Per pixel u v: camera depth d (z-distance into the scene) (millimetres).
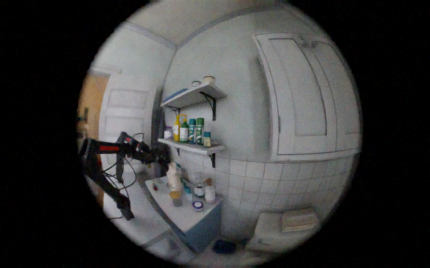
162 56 990
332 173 134
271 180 369
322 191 146
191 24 663
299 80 174
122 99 532
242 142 479
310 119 162
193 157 677
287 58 185
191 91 449
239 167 477
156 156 578
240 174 470
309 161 260
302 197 228
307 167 261
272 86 223
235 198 467
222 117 552
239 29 485
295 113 193
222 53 578
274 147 218
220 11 438
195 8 337
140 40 467
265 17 297
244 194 439
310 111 161
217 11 438
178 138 614
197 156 653
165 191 461
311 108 159
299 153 174
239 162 480
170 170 485
